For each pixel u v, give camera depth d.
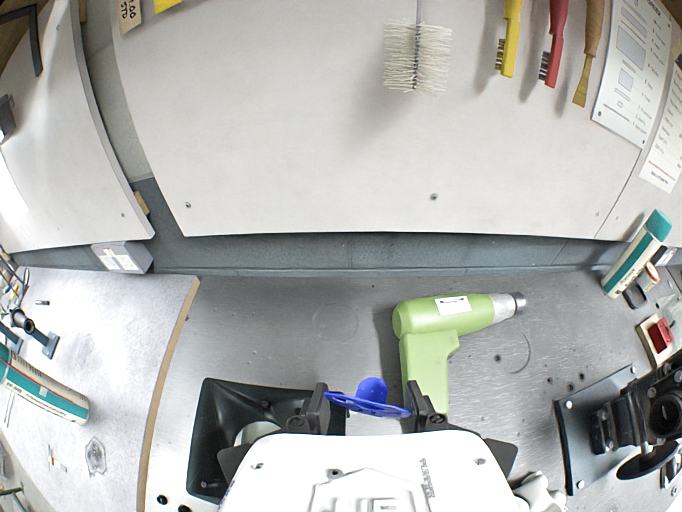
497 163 0.247
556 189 0.262
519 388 0.278
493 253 0.412
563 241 0.382
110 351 0.301
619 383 0.225
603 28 0.081
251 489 0.053
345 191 0.286
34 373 0.119
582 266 0.442
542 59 0.139
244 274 0.460
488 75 0.173
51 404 0.130
